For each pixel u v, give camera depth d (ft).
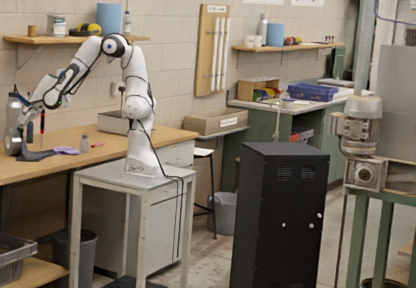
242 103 21.541
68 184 16.324
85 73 12.433
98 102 16.763
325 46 25.487
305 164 14.705
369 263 18.222
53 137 14.957
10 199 14.872
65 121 15.911
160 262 16.171
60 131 15.589
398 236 20.511
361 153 9.901
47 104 12.558
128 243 15.617
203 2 19.887
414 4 34.155
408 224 21.701
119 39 12.444
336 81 26.669
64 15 14.656
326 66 28.034
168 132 16.391
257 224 14.652
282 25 22.556
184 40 19.387
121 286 13.516
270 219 14.681
